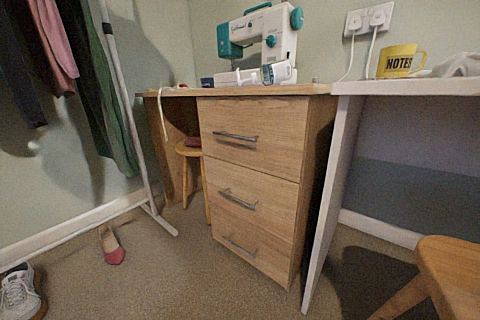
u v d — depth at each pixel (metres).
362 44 0.685
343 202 0.928
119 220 1.032
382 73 0.484
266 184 0.520
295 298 0.618
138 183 1.170
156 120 0.959
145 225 0.988
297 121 0.401
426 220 0.726
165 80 1.174
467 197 0.627
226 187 0.649
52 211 0.849
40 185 0.797
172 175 1.115
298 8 0.587
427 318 0.543
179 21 1.164
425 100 0.573
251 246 0.665
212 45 1.157
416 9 0.569
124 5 0.910
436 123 0.573
